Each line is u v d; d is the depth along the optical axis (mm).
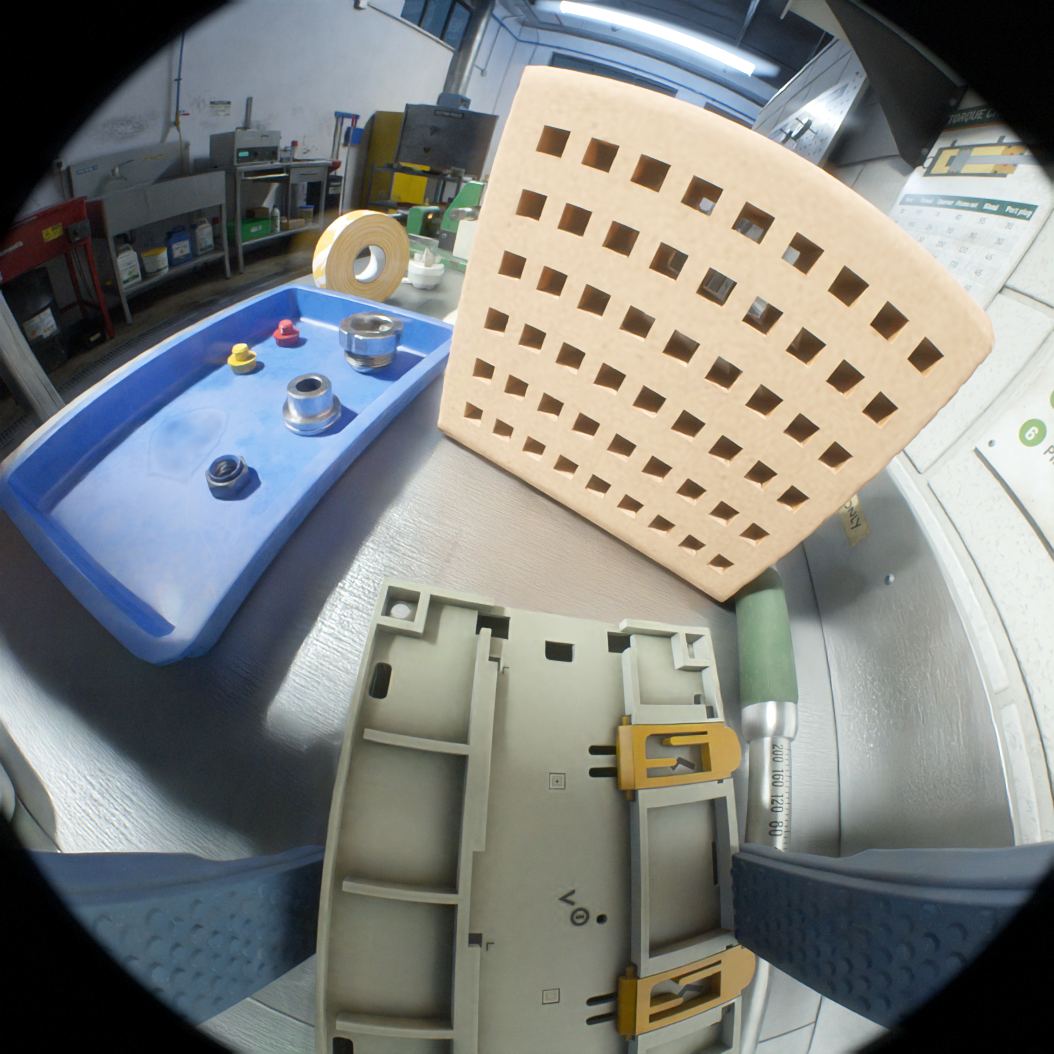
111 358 1131
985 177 115
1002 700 106
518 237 131
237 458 157
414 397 247
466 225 435
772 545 172
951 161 153
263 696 115
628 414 166
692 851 63
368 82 2020
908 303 80
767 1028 59
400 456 216
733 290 111
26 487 84
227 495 153
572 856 58
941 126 146
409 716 67
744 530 183
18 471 77
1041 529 106
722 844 64
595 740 75
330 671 133
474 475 226
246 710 109
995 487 151
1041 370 110
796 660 216
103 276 1155
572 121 90
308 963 59
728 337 124
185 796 78
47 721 58
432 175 2532
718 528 181
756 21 1461
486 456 226
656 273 120
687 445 162
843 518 264
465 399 201
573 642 89
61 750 57
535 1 2331
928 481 218
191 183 1139
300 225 2333
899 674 160
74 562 81
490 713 69
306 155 2174
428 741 62
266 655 125
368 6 1174
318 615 145
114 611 80
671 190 97
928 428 226
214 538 140
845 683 200
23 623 69
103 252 1051
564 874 55
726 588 203
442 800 59
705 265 110
